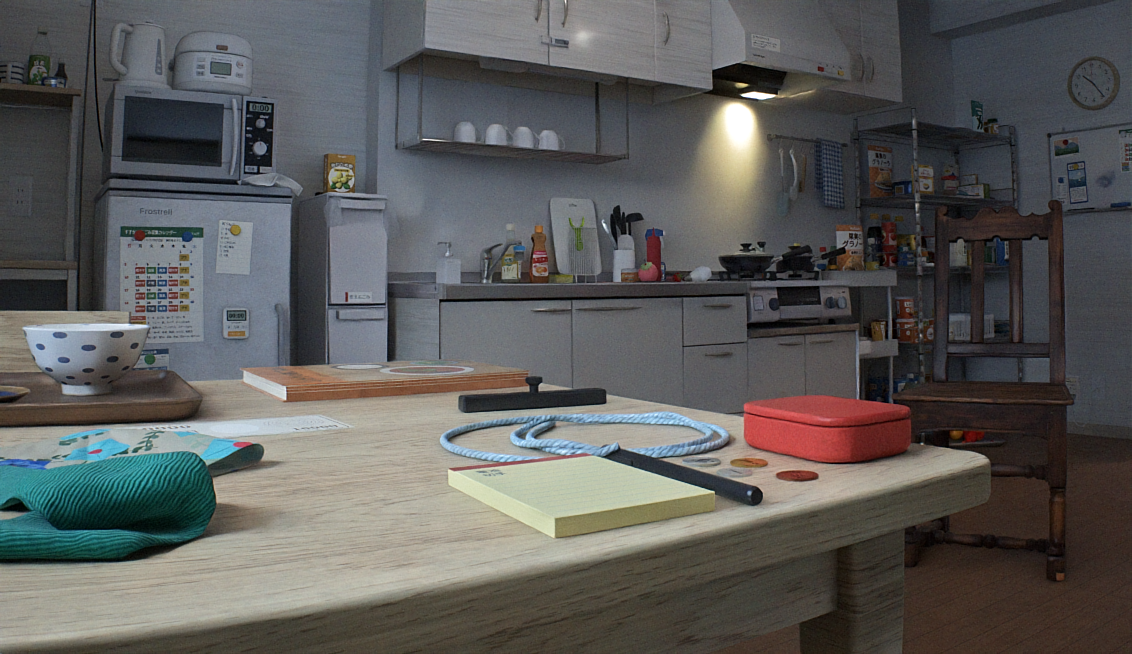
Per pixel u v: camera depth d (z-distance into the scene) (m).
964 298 4.942
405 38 2.955
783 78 4.002
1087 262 4.354
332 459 0.537
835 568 0.507
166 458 0.372
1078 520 2.774
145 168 2.322
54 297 2.570
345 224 2.763
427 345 2.689
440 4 2.860
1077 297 4.389
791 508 0.419
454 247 3.229
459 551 0.353
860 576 0.499
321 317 2.753
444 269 3.080
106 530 0.325
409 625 0.305
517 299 2.778
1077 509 2.910
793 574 0.487
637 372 2.991
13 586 0.279
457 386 0.890
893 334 4.324
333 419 0.694
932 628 1.958
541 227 3.321
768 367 3.332
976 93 4.930
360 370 0.932
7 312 1.136
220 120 2.446
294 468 0.508
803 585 0.491
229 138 2.458
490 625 0.323
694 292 3.136
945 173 4.832
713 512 0.414
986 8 4.668
